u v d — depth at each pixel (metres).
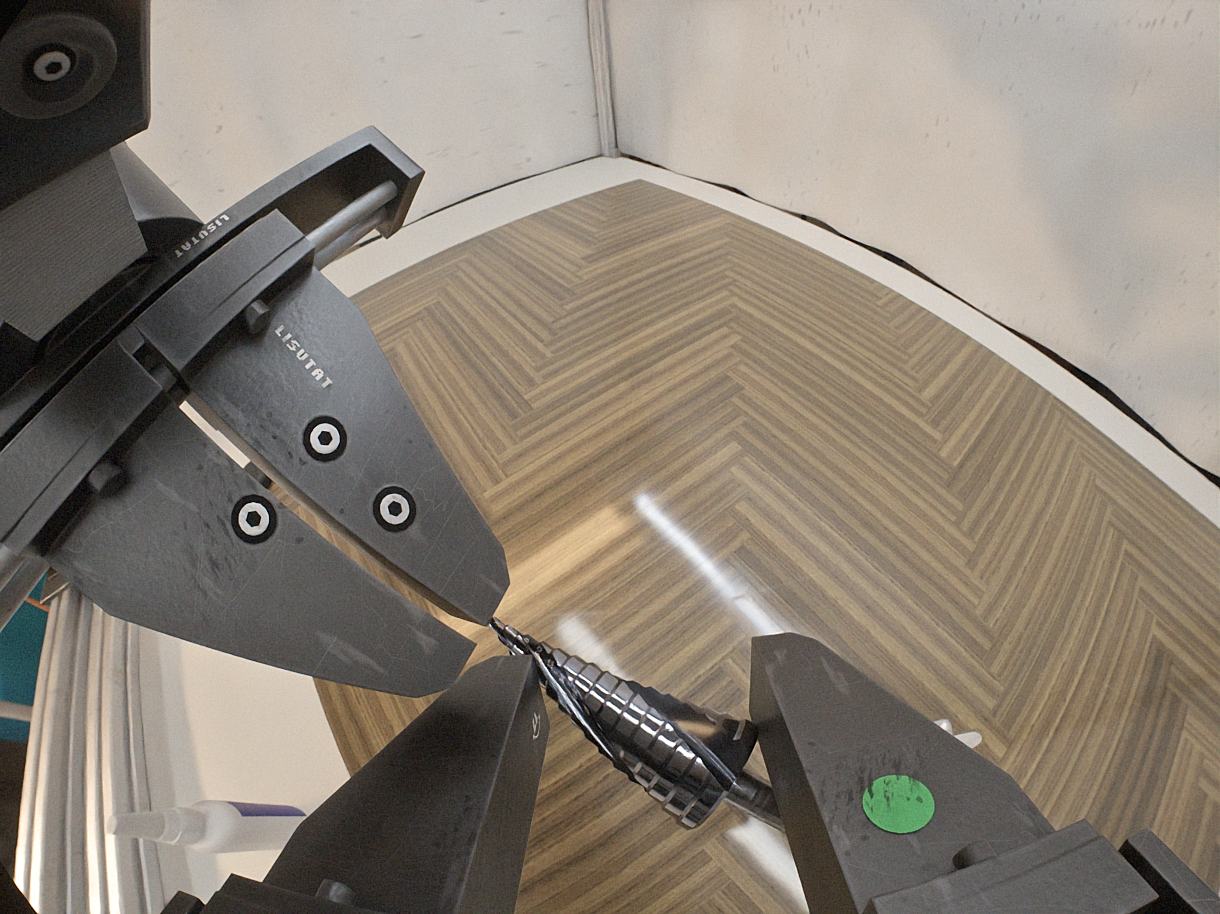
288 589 0.063
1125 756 0.160
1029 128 0.293
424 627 0.076
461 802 0.062
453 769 0.070
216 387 0.061
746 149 0.613
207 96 0.380
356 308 0.080
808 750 0.068
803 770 0.064
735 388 0.382
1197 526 0.242
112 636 0.225
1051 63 0.241
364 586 0.071
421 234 0.662
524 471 0.342
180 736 0.208
